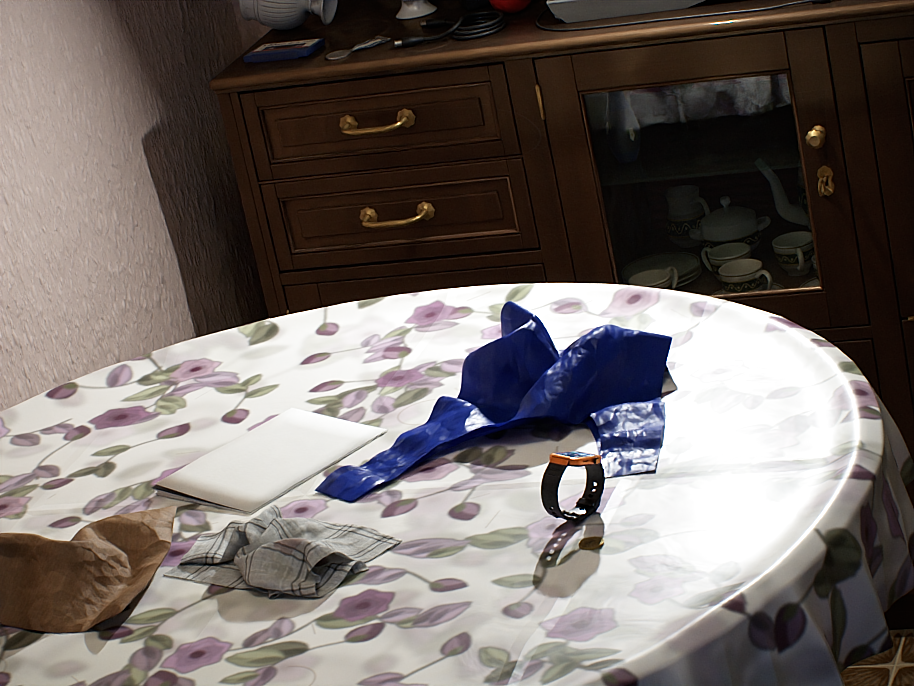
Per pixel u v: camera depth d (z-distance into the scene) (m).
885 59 3.514
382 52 3.747
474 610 2.473
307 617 2.529
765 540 2.484
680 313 3.058
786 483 2.591
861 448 2.601
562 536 2.582
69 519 2.866
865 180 3.587
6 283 3.474
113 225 3.771
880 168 3.574
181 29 4.026
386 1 4.027
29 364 3.516
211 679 2.449
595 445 2.769
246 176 3.854
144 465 2.966
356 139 3.785
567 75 3.653
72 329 3.635
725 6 3.609
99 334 3.707
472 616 2.463
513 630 2.420
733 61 3.577
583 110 3.666
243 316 4.162
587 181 3.704
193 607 2.600
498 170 3.737
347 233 3.845
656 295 3.106
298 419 2.978
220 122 4.134
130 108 3.847
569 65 3.646
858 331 3.674
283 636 2.502
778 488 2.584
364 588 2.563
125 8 3.854
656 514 2.586
